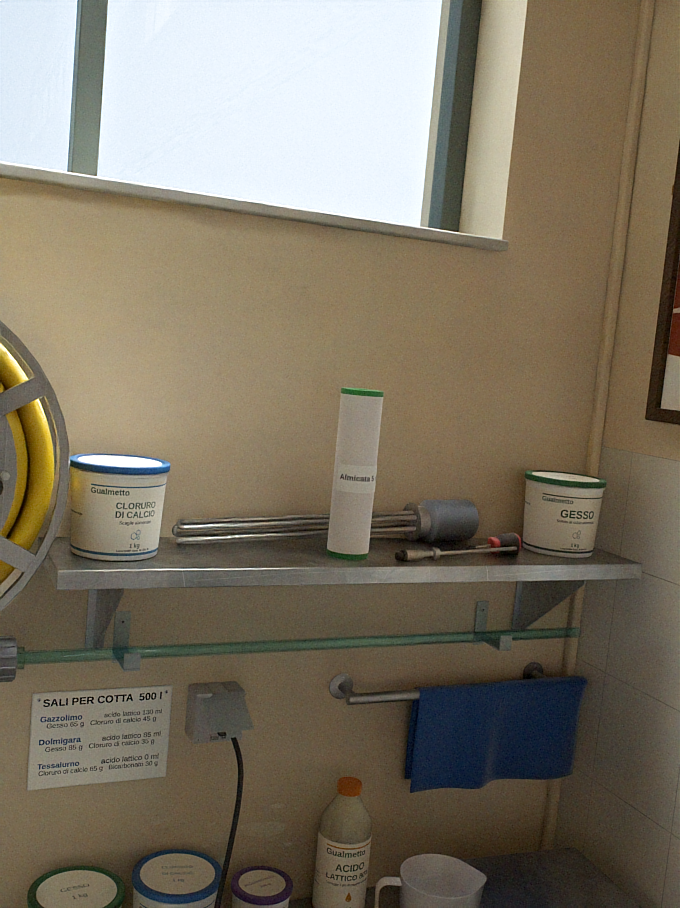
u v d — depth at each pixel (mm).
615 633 1706
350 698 1554
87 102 1475
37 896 1359
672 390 1592
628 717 1667
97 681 1453
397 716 1678
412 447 1619
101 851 1492
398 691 1595
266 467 1518
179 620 1493
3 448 1180
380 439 1593
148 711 1488
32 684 1414
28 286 1339
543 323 1692
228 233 1443
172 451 1453
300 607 1574
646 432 1654
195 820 1549
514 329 1669
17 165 1289
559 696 1723
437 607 1682
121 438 1419
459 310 1620
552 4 1614
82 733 1450
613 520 1722
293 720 1597
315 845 1646
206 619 1511
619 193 1712
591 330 1736
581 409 1750
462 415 1650
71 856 1473
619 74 1687
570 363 1727
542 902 1514
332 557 1424
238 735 1420
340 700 1628
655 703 1609
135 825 1509
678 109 1615
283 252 1482
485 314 1642
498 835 1804
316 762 1625
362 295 1545
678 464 1583
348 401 1402
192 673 1513
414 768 1618
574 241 1695
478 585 1710
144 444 1434
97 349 1388
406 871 1523
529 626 1768
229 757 1559
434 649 1691
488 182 1680
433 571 1429
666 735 1584
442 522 1578
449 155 1735
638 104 1687
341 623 1609
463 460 1663
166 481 1455
